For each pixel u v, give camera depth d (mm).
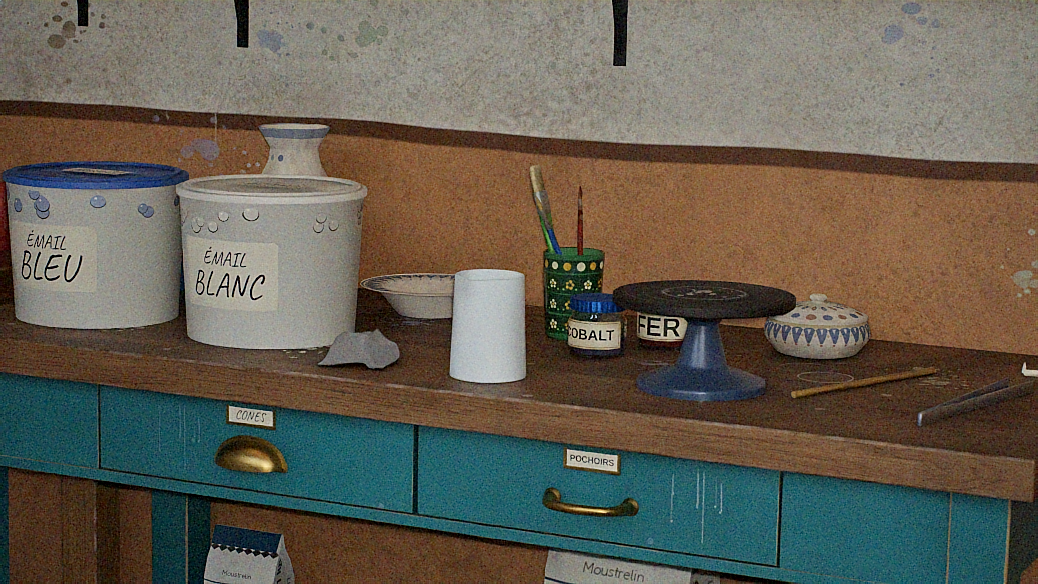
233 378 2766
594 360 2844
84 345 2870
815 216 3053
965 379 2771
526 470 2650
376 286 3136
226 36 3415
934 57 2956
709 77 3093
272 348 2868
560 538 2642
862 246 3030
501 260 3264
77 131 3555
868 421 2522
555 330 2979
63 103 3560
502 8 3213
